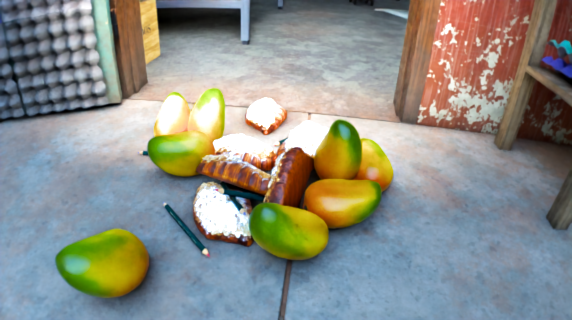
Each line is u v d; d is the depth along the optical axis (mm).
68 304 431
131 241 460
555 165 844
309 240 489
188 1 1586
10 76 832
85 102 944
